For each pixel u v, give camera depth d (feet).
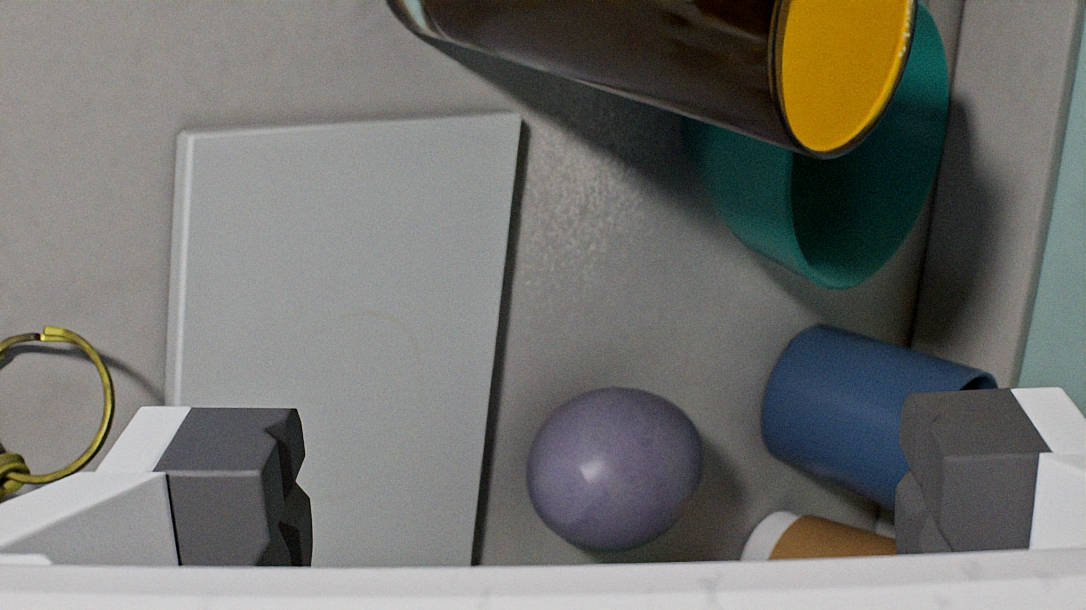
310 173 1.410
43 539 0.364
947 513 0.397
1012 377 2.363
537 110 1.656
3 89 1.179
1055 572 0.271
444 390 1.631
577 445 1.686
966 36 2.313
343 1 1.415
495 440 1.759
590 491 1.670
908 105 1.906
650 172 1.835
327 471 1.533
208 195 1.330
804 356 2.156
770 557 2.212
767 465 2.246
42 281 1.256
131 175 1.294
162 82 1.291
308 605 0.272
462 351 1.635
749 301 2.081
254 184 1.365
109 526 0.383
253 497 0.403
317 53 1.409
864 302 2.330
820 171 1.959
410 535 1.655
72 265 1.274
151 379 1.370
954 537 0.399
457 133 1.538
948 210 2.387
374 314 1.522
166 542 0.403
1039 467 0.389
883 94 1.249
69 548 0.372
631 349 1.907
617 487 1.671
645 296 1.898
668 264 1.915
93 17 1.222
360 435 1.555
